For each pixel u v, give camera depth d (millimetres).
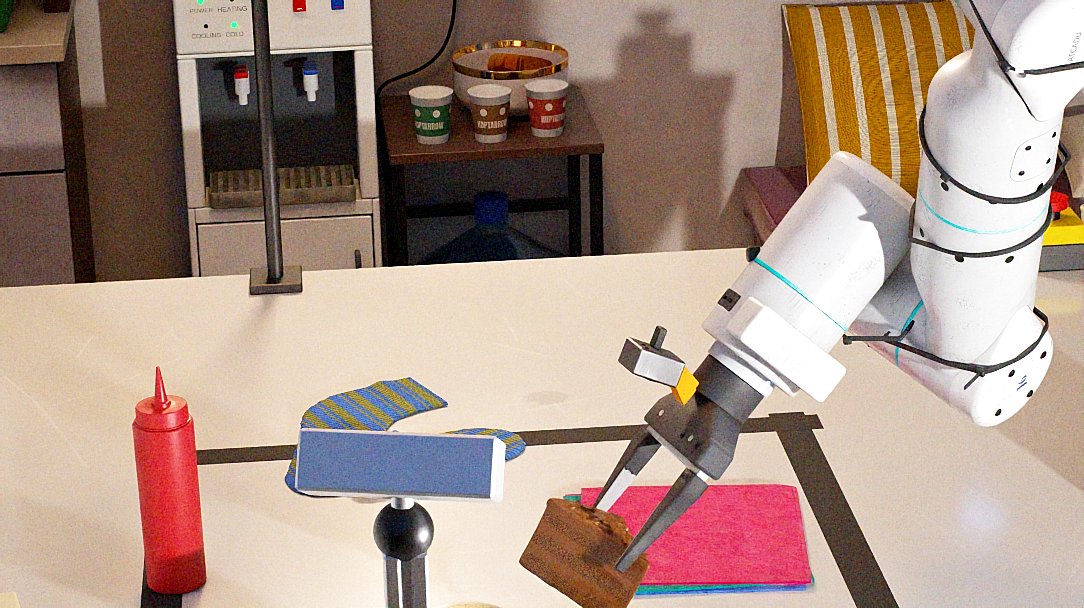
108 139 4663
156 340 2943
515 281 3091
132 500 2556
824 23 4649
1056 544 2424
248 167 4438
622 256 3162
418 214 4728
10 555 2450
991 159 2033
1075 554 2404
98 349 2922
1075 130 4651
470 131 4463
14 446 2681
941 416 2700
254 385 2817
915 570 2382
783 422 2694
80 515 2527
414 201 4764
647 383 2798
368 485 1191
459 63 4584
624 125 4757
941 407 2722
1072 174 4537
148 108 4651
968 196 2068
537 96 4393
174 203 4717
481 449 1186
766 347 2173
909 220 2161
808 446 2638
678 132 4773
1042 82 1962
